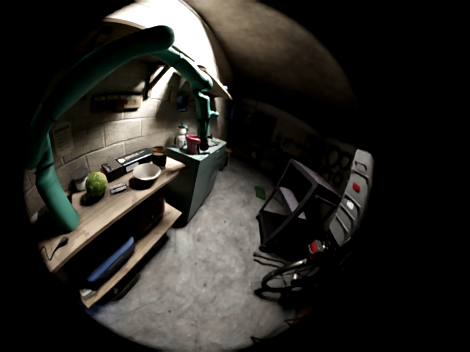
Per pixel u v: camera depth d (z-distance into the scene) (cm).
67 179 23.9
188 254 91.6
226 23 30.4
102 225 22.4
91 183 25.0
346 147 80.0
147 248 55.8
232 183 223.0
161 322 23.4
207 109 46.5
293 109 201.2
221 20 27.2
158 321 23.6
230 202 171.9
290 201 88.4
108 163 41.3
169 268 74.6
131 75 34.1
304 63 33.1
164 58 20.9
